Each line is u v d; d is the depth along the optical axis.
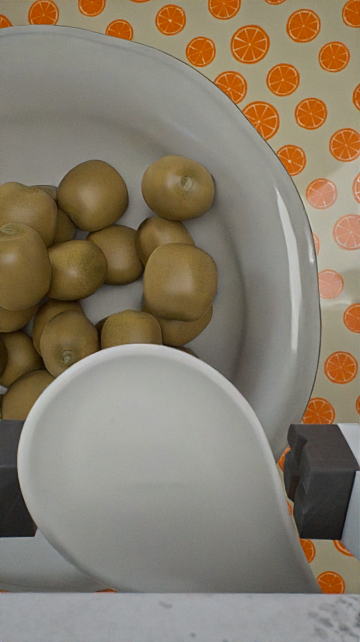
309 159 0.378
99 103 0.315
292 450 0.099
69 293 0.306
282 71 0.379
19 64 0.303
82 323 0.298
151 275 0.285
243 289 0.318
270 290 0.294
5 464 0.085
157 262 0.285
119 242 0.340
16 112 0.328
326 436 0.095
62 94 0.315
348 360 0.376
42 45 0.297
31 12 0.398
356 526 0.088
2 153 0.353
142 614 0.051
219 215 0.320
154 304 0.285
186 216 0.293
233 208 0.305
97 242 0.340
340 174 0.375
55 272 0.301
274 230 0.287
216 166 0.300
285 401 0.285
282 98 0.379
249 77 0.382
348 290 0.375
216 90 0.292
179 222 0.320
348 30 0.374
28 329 0.387
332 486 0.087
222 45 0.383
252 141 0.288
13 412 0.305
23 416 0.301
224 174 0.298
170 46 0.387
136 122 0.316
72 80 0.306
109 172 0.329
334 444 0.093
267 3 0.380
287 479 0.103
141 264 0.350
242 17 0.382
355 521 0.088
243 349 0.315
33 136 0.345
